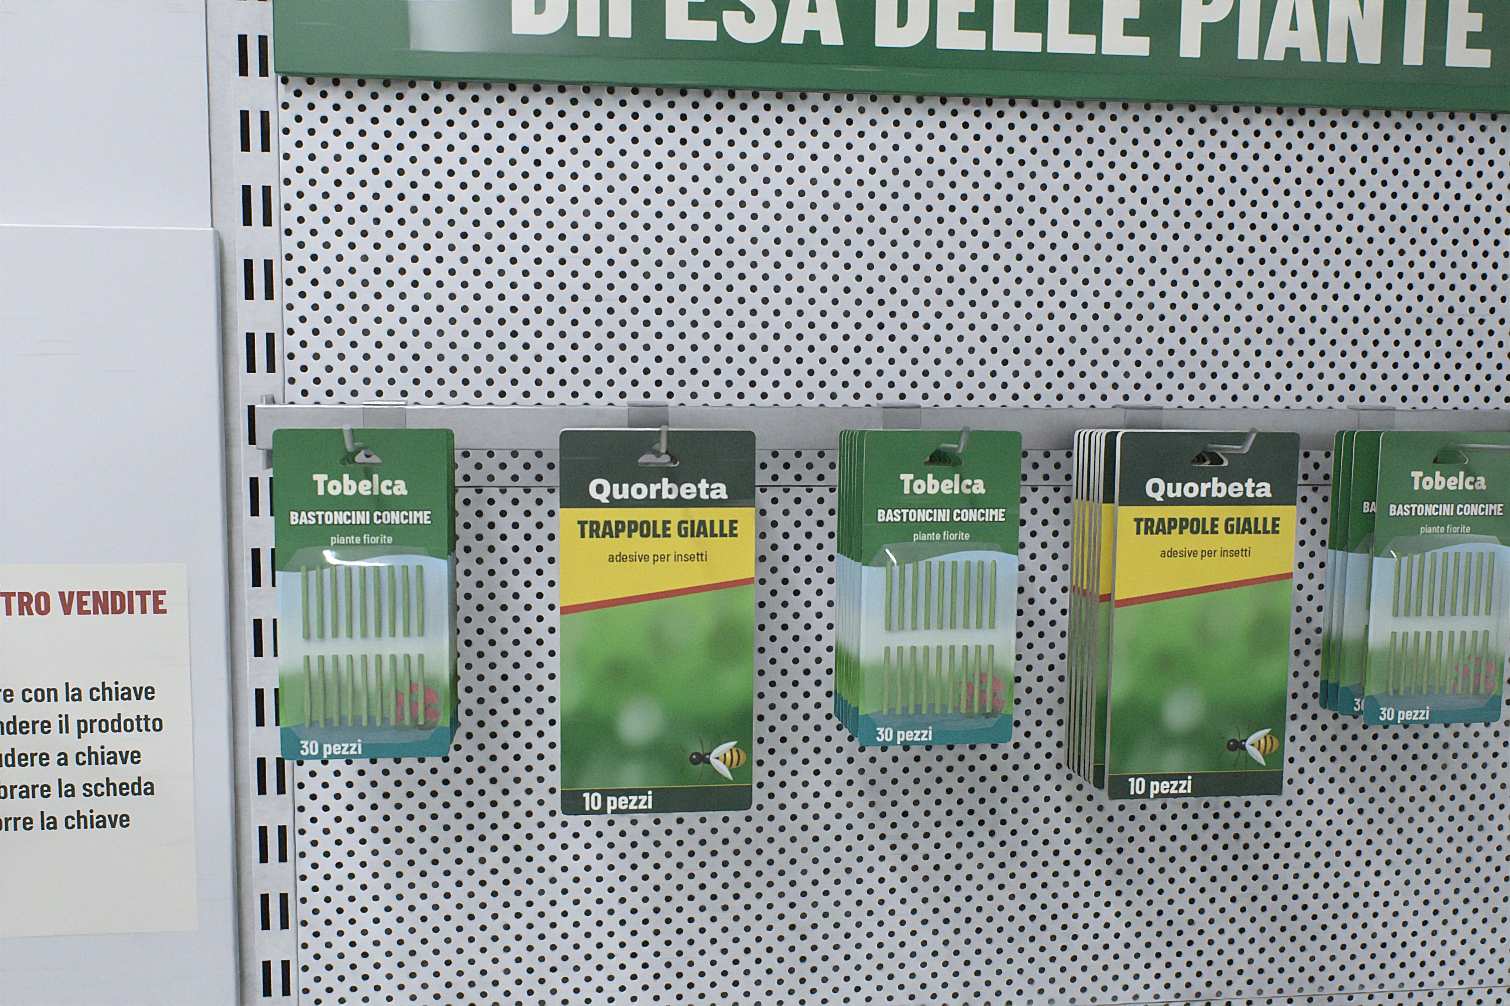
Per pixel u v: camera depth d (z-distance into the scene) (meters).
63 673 1.057
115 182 1.042
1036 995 1.155
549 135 1.042
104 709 1.063
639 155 1.051
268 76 1.049
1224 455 0.958
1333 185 1.115
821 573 1.099
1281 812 1.201
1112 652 0.963
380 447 0.883
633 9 1.022
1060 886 1.148
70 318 1.033
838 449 1.043
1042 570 1.155
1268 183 1.109
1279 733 0.982
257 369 1.032
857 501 0.950
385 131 1.061
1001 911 1.145
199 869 1.084
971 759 1.128
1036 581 1.120
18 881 1.068
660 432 0.853
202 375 1.047
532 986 1.105
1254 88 1.082
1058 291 1.098
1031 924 1.148
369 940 1.086
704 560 0.922
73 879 1.073
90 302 1.033
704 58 1.031
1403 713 1.016
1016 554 0.941
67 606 1.052
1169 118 1.095
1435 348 1.139
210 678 1.070
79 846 1.071
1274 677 0.978
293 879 1.073
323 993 1.086
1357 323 1.129
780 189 1.065
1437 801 1.179
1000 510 0.936
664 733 0.930
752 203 1.064
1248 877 1.166
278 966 1.078
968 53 1.053
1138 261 1.103
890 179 1.074
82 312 1.033
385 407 0.998
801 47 1.038
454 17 1.008
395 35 1.005
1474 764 1.180
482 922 1.095
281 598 0.886
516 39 1.014
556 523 1.071
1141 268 1.139
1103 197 1.095
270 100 1.015
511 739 1.083
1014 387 1.102
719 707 0.933
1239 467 0.960
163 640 1.063
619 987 1.149
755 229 1.066
